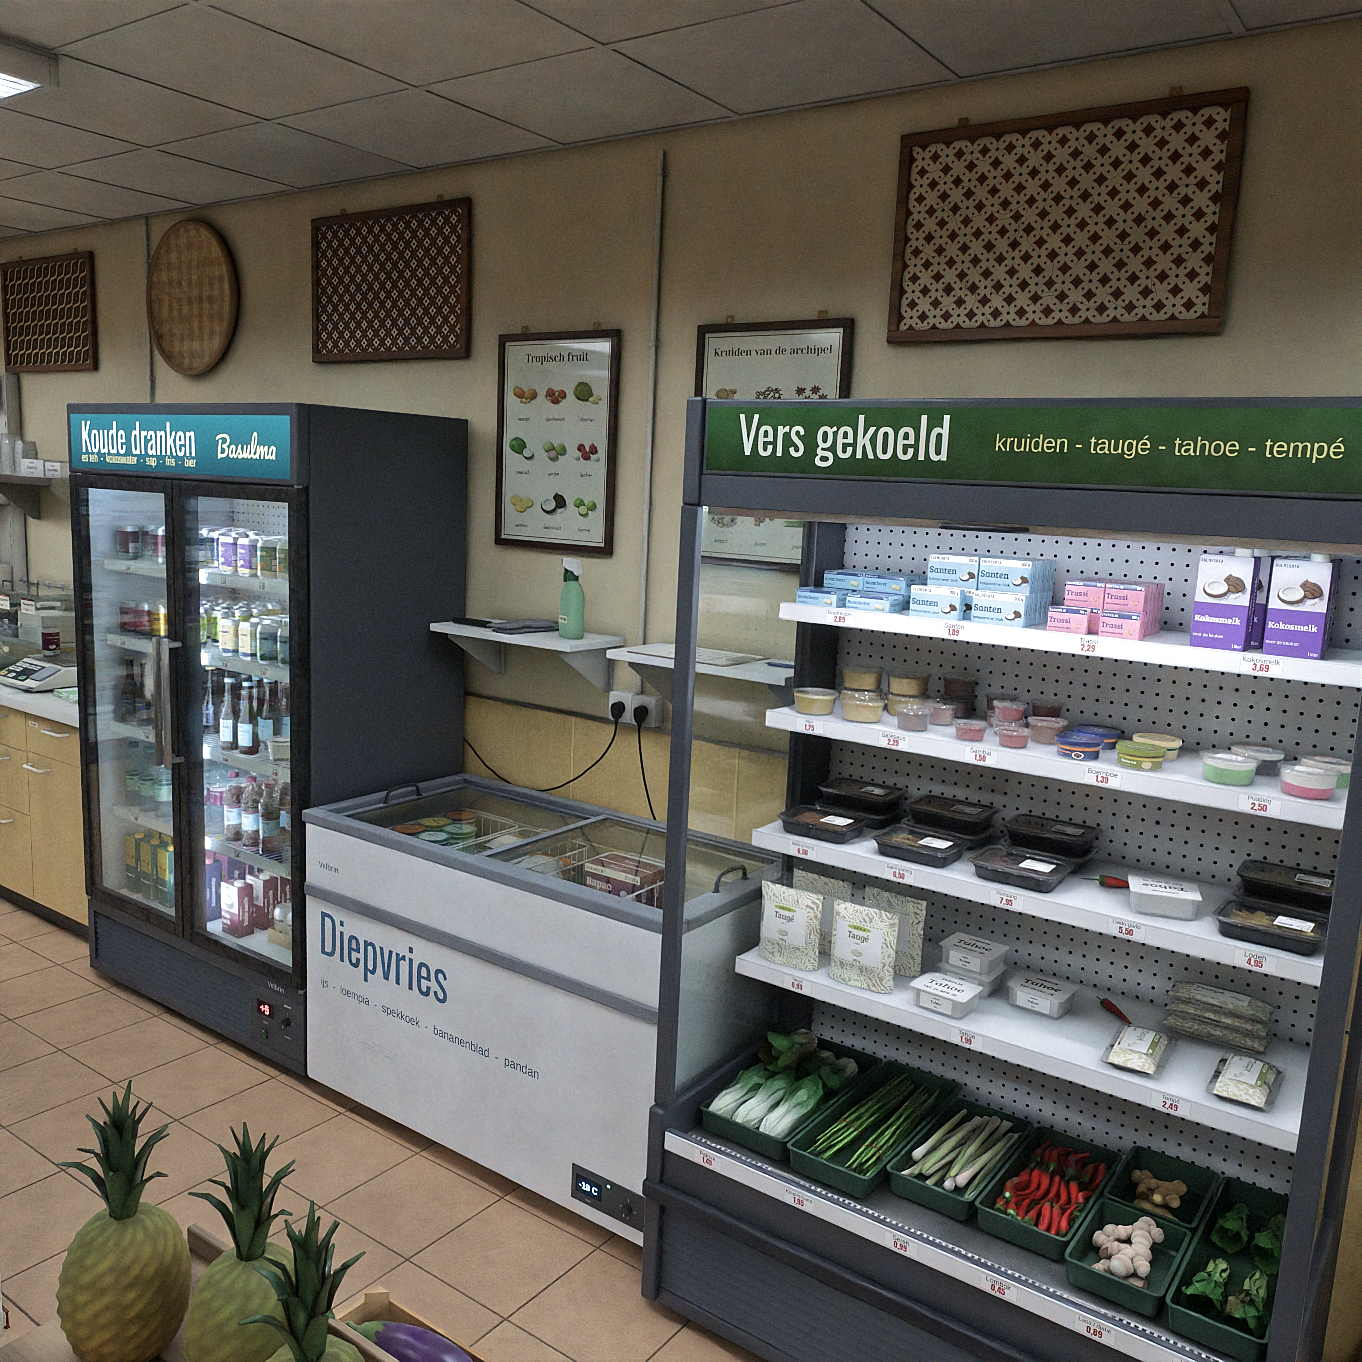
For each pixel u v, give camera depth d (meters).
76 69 2.923
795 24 2.431
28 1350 1.163
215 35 2.647
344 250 3.972
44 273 5.098
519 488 3.631
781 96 2.881
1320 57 2.305
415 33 2.579
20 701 4.422
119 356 4.859
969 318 2.750
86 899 4.344
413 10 2.451
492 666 3.740
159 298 4.623
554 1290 2.671
